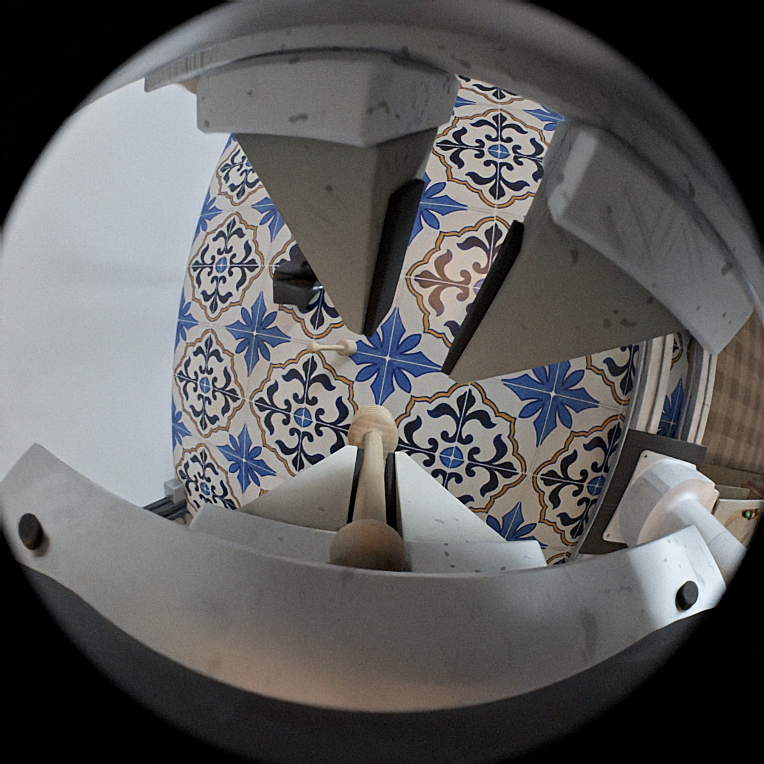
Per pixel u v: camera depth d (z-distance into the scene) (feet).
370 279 0.169
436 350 1.278
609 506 0.954
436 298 1.259
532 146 1.039
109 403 1.298
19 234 0.415
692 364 0.865
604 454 1.087
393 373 1.339
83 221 0.827
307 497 0.214
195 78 0.937
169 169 1.230
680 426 0.906
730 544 0.249
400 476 0.264
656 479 0.775
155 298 1.508
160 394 1.700
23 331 0.632
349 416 1.416
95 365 1.168
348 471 0.260
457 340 0.179
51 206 0.564
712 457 2.605
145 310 1.455
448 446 1.296
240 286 1.546
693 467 0.782
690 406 0.847
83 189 0.726
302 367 1.466
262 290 1.503
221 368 1.627
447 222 1.211
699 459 0.779
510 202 1.119
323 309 1.410
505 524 1.243
